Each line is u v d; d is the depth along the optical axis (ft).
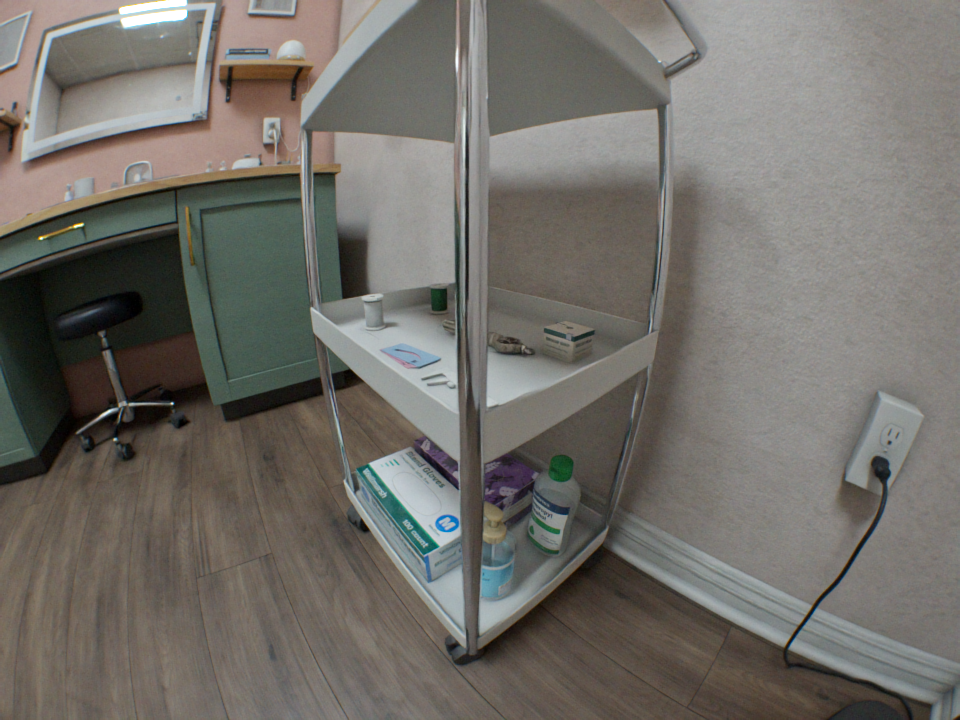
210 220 2.584
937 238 0.402
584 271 1.818
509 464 2.021
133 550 1.443
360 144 3.685
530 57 0.781
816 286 0.903
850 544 0.775
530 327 1.740
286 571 1.693
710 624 1.243
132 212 2.011
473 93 0.497
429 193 2.784
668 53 1.069
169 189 2.217
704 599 1.382
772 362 1.116
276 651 1.173
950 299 0.393
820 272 0.877
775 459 1.135
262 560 1.732
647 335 1.219
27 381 1.635
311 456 2.841
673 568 1.592
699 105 1.071
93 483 1.863
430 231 2.893
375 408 3.697
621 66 0.755
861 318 0.760
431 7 0.527
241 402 3.353
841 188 0.712
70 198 1.858
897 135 0.423
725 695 0.813
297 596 1.539
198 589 1.382
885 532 0.625
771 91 0.796
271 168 2.744
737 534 1.300
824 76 0.580
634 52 0.748
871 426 0.692
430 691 1.107
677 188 1.292
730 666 0.956
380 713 0.968
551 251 1.962
